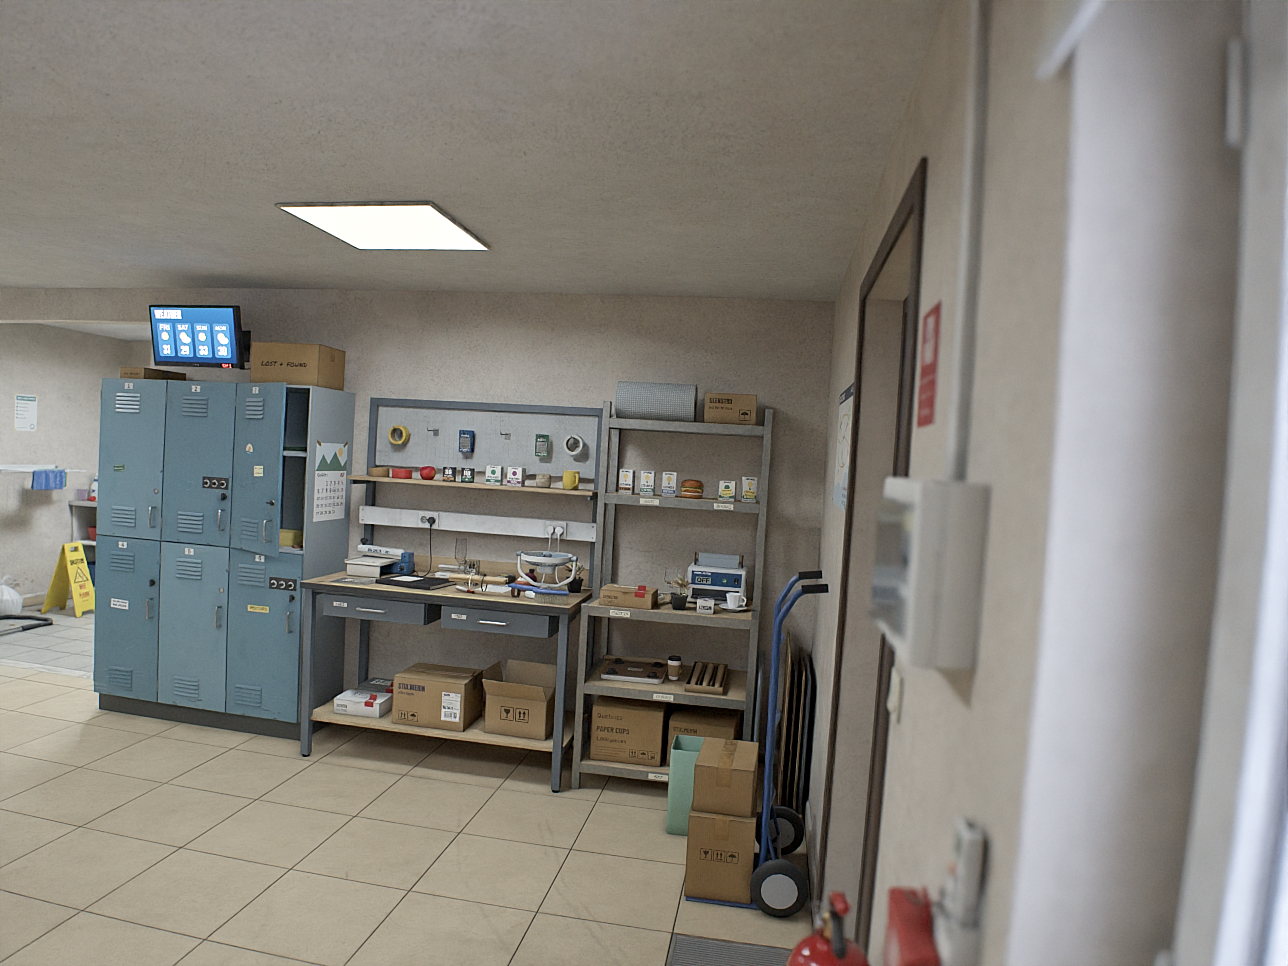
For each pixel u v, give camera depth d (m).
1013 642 0.790
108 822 2.975
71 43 1.635
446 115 1.979
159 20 1.540
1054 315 0.728
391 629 4.356
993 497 0.901
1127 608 0.703
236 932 2.373
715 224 2.787
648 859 3.038
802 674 3.492
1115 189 0.696
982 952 0.797
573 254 3.330
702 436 4.061
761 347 4.003
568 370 4.164
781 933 2.583
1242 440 0.628
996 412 0.910
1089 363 0.703
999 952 0.744
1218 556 0.689
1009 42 0.919
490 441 4.205
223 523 3.996
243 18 1.531
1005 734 0.791
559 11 1.472
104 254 3.710
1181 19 0.682
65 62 1.725
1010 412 0.854
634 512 4.125
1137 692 0.703
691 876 2.767
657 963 2.388
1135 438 0.698
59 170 2.487
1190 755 0.696
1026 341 0.810
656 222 2.807
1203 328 0.687
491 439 4.200
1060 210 0.723
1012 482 0.832
